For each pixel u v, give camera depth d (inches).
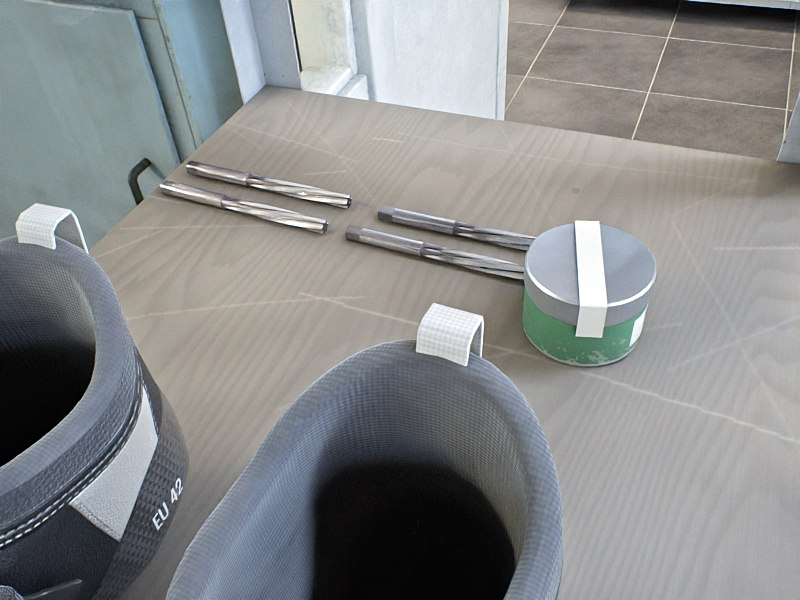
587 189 18.84
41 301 10.21
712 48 126.45
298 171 20.26
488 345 15.25
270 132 21.81
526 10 142.16
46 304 10.23
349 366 8.17
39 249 9.66
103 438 8.91
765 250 16.78
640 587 11.47
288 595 8.70
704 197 18.30
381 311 16.16
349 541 10.13
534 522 7.23
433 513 10.69
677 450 13.18
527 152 20.21
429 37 45.76
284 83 23.77
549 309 14.00
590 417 13.80
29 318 10.51
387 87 40.08
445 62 49.52
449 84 51.29
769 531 12.00
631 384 14.30
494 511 9.06
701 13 136.26
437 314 7.91
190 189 19.37
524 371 14.69
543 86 121.01
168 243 18.34
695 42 128.40
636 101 115.80
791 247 16.80
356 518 9.98
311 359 15.28
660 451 13.19
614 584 11.53
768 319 15.28
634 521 12.26
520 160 19.96
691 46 127.46
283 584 8.58
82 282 9.44
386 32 38.38
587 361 14.52
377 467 9.34
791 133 18.70
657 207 18.14
